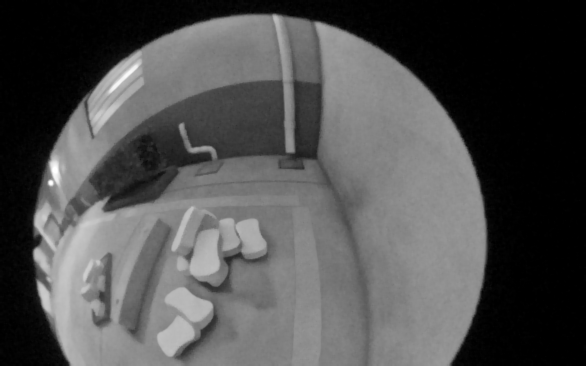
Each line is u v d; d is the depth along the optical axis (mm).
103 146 745
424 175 141
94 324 315
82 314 341
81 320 304
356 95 270
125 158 675
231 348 380
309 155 1113
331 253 553
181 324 387
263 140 1049
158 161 937
